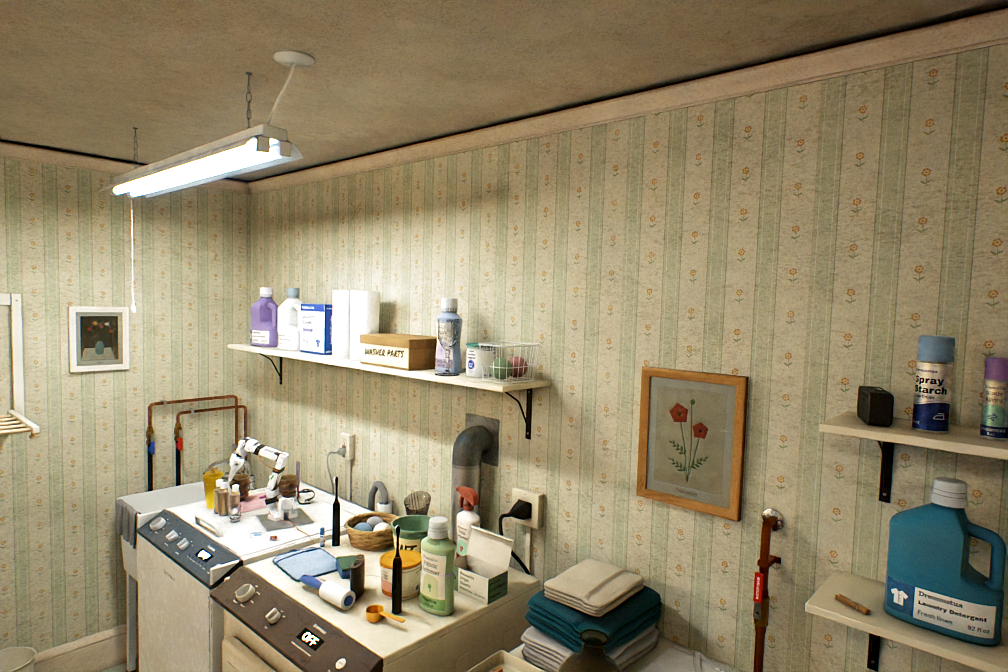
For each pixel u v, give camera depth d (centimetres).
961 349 129.6
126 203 293.2
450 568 170.3
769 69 151.0
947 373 119.1
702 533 169.2
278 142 165.1
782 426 154.2
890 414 124.6
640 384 180.6
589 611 155.2
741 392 158.6
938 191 131.3
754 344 158.2
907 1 122.1
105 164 284.1
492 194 217.6
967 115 127.7
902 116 135.2
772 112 153.5
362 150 258.8
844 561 145.8
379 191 260.9
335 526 215.4
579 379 195.1
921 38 130.6
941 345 118.9
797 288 150.9
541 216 203.2
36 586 276.7
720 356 164.3
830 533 147.6
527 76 168.5
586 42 145.5
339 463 287.7
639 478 179.3
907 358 136.0
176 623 215.8
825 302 146.8
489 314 220.4
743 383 158.2
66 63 168.4
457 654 169.3
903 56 133.9
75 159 275.3
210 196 321.7
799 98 149.2
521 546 213.7
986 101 125.5
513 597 185.9
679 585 174.3
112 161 285.1
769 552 152.9
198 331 321.7
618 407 185.9
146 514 242.6
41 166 268.1
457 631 168.7
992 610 113.7
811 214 148.2
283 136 165.0
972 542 129.3
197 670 204.6
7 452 265.8
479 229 222.3
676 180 171.1
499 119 209.1
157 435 310.2
